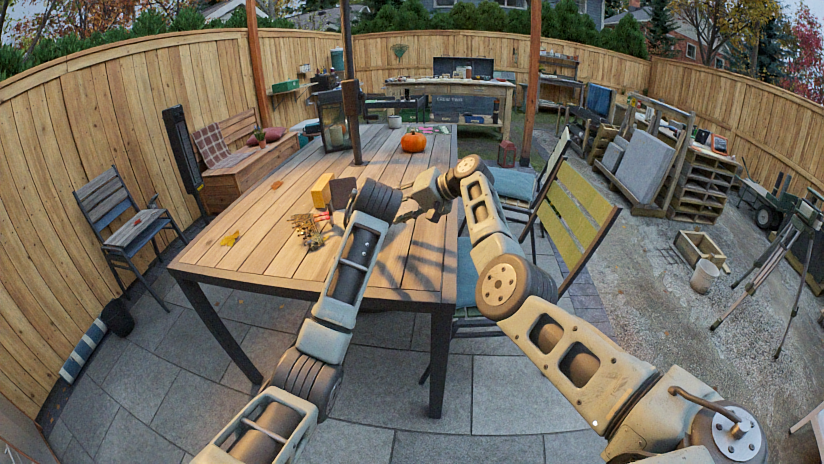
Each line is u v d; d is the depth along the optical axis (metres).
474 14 5.947
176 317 1.436
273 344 1.342
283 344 1.346
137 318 1.384
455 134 1.677
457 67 5.357
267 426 0.255
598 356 0.230
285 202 1.023
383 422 1.032
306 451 0.905
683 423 0.129
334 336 0.386
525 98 6.007
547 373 0.269
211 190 2.332
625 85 5.603
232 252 0.776
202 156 2.264
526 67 5.932
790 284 1.202
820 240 0.941
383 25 6.347
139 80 1.431
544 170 1.743
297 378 0.340
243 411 0.254
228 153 2.610
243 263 0.734
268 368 1.221
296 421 0.291
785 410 0.494
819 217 0.483
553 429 0.942
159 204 1.904
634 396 0.180
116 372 1.015
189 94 2.037
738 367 0.880
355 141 1.229
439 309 0.625
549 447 0.880
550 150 3.749
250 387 1.124
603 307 1.454
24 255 0.647
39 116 0.638
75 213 1.073
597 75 5.655
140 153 1.624
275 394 0.310
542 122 5.243
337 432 0.987
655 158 2.013
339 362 0.400
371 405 1.096
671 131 2.318
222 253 0.773
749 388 0.746
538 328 0.315
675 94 4.420
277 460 0.211
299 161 1.396
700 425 0.118
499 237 0.436
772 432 0.462
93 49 0.885
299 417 0.300
